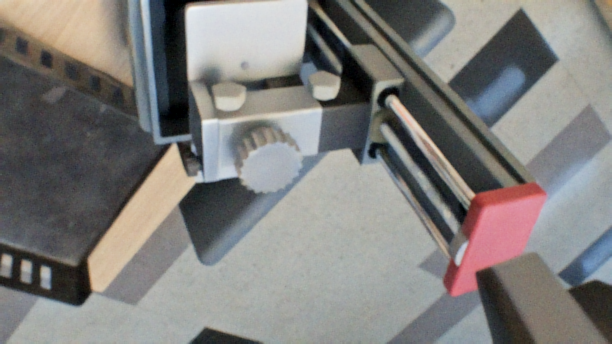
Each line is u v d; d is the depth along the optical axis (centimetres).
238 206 64.1
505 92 179.8
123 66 53.7
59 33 49.4
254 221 63.9
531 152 204.0
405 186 31.0
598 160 222.8
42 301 171.0
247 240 183.5
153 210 66.1
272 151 28.3
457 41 160.3
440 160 27.0
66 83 46.1
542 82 182.6
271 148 28.2
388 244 209.5
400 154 30.6
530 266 5.5
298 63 33.7
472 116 28.7
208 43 31.0
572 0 164.4
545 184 220.0
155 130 41.1
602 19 173.5
